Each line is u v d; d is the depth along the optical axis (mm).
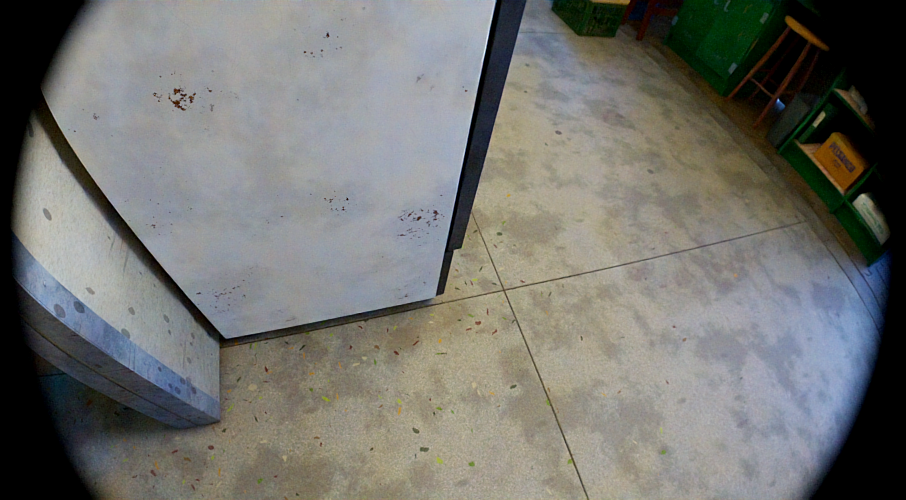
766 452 1009
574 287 1272
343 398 978
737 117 2136
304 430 919
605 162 1680
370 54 484
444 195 758
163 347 693
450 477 902
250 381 968
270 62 452
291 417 932
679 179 1688
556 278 1285
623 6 2325
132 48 380
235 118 498
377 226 778
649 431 1021
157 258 662
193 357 823
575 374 1096
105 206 567
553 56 2201
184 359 775
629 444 995
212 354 942
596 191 1561
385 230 796
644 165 1709
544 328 1170
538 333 1157
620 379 1103
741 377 1149
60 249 438
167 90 435
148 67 404
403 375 1033
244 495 814
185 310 829
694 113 2066
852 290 1448
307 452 891
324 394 977
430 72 531
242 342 1024
